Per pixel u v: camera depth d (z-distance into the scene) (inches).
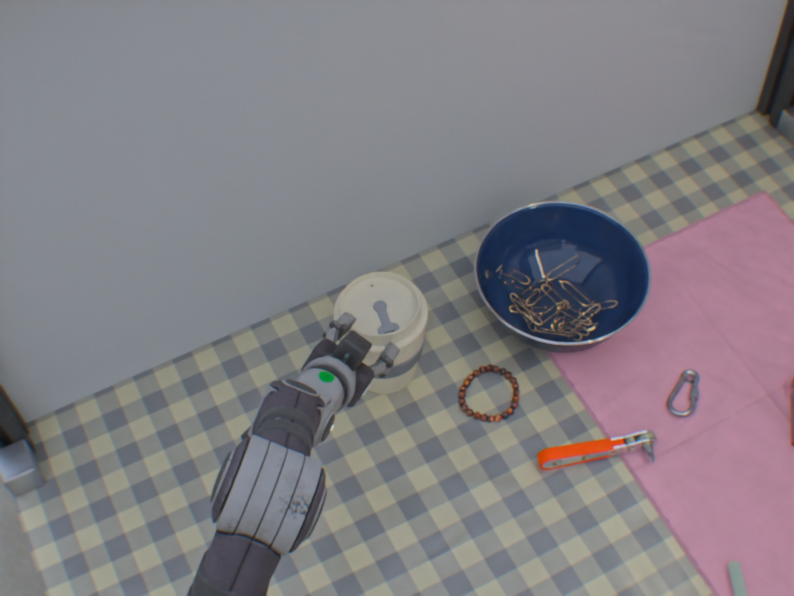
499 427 41.72
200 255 40.06
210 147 36.04
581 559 38.34
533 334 43.83
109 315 40.11
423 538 39.14
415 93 38.89
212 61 33.19
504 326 42.22
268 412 26.98
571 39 40.67
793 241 46.43
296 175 39.24
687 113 48.66
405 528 39.40
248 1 32.03
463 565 38.44
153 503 40.36
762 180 48.65
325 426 30.59
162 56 32.06
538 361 43.41
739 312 44.33
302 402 28.07
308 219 41.52
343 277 45.59
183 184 36.76
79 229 35.93
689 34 44.00
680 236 46.83
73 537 39.60
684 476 40.03
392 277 40.55
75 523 39.94
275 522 22.67
